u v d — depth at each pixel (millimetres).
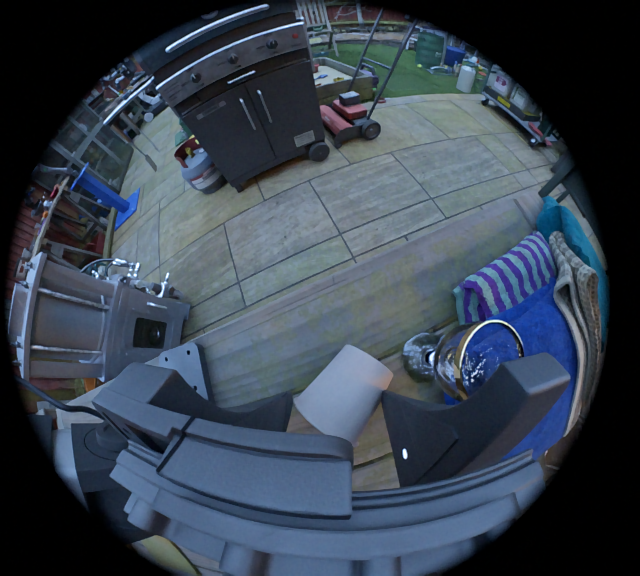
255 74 549
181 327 1042
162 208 1410
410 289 181
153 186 1557
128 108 2349
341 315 189
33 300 283
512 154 893
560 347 80
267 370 192
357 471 153
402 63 1428
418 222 943
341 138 1103
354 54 1667
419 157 1030
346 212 1034
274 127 849
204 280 1123
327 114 1100
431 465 52
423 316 172
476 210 886
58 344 401
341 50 1767
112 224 1563
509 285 125
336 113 1098
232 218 1190
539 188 797
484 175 914
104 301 626
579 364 66
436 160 1003
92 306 560
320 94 1148
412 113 1139
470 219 181
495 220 173
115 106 1598
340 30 2049
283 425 115
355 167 1094
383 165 1062
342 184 1081
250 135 845
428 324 171
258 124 801
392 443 99
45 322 343
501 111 997
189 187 1381
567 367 75
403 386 164
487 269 134
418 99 1177
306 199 1103
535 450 83
